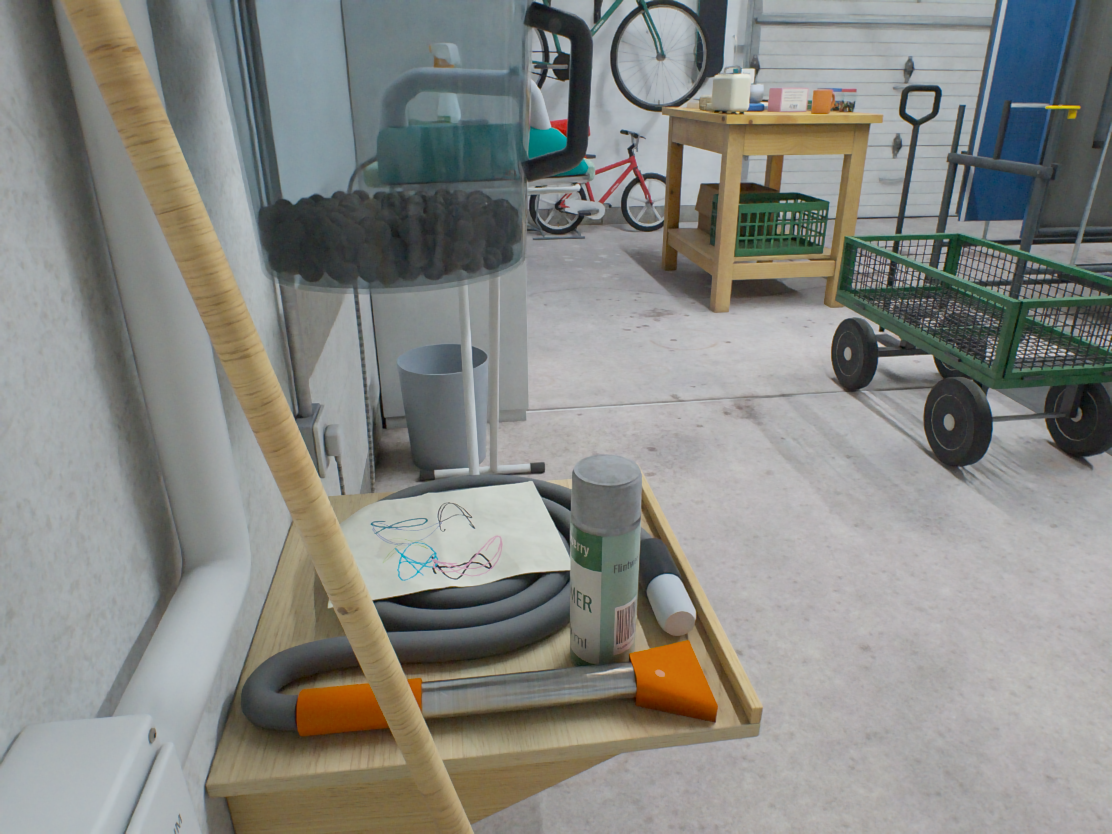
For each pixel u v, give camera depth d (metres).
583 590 0.711
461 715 0.687
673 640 0.797
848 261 2.554
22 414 0.405
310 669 0.738
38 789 0.346
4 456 0.387
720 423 2.345
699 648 0.785
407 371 1.941
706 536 1.765
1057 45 3.033
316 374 1.271
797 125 3.166
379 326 2.188
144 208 0.475
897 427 2.309
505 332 2.247
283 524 0.978
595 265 4.359
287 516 1.003
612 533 0.677
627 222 5.272
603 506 0.666
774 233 3.773
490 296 1.478
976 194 3.247
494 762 0.666
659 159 5.454
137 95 0.347
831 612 1.508
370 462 1.158
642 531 0.926
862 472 2.046
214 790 0.636
